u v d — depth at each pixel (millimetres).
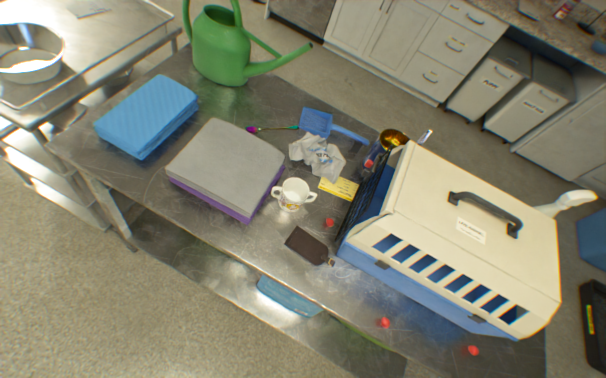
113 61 1011
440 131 2729
